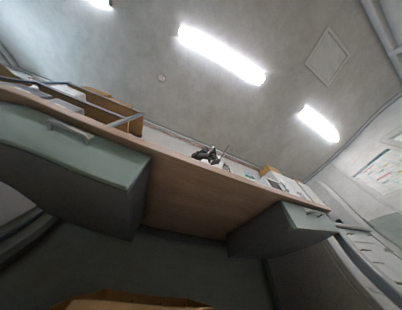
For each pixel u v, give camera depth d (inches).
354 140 80.75
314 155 94.69
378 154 62.22
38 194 11.73
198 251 29.84
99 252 20.14
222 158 86.71
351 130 78.99
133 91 67.89
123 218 13.17
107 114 41.68
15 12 44.29
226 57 56.21
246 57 57.30
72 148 9.43
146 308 7.40
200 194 18.74
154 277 21.20
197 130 83.19
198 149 81.22
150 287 19.40
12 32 47.90
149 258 23.84
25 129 8.08
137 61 58.56
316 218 19.35
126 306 7.04
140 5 43.99
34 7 42.98
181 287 21.56
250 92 67.66
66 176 8.87
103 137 12.71
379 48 48.24
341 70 56.18
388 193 52.67
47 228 16.96
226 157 91.51
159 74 62.72
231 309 20.64
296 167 103.26
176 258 26.27
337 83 60.71
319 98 67.16
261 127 80.80
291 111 73.30
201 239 30.99
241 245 23.26
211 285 23.96
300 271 24.51
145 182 15.19
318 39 49.10
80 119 11.56
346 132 80.30
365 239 35.68
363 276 17.37
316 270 21.47
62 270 15.31
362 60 51.66
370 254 27.95
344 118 73.66
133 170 11.07
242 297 23.49
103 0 40.70
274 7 43.60
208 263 28.18
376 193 57.23
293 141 86.85
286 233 15.76
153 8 45.06
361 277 16.94
